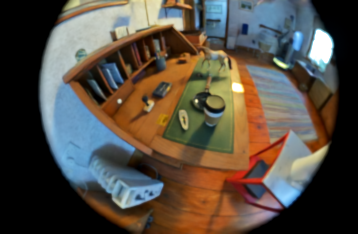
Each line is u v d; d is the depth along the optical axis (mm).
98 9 238
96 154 344
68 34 138
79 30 192
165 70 621
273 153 692
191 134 297
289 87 1489
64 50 147
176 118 347
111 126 196
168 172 722
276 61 2163
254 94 1437
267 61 2519
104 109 303
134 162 699
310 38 1008
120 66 390
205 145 266
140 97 441
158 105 398
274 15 1836
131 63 481
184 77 544
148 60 567
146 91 472
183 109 377
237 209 351
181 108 381
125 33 379
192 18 2006
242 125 303
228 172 678
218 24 3916
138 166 685
